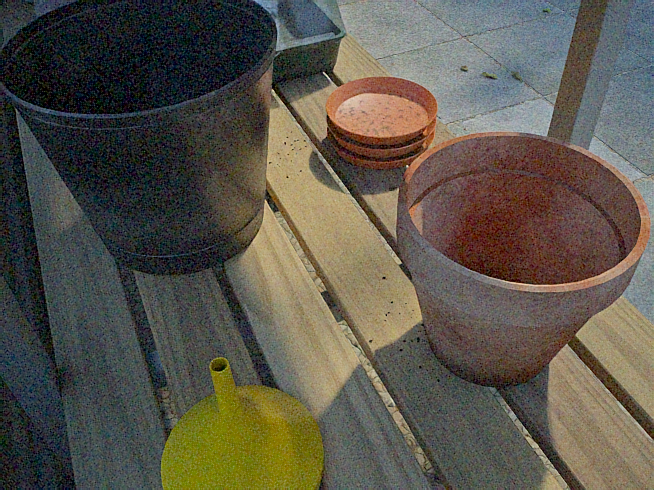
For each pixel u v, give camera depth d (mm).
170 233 563
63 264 631
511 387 514
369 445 482
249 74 488
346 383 522
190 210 547
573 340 552
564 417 494
